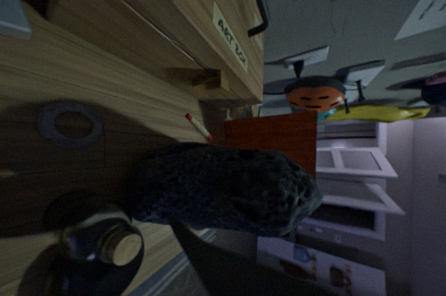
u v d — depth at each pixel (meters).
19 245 0.109
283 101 0.882
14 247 0.107
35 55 0.115
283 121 0.294
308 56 0.445
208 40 0.137
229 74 0.192
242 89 0.235
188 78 0.205
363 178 2.580
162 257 0.217
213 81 0.186
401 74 0.560
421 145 2.116
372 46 0.410
